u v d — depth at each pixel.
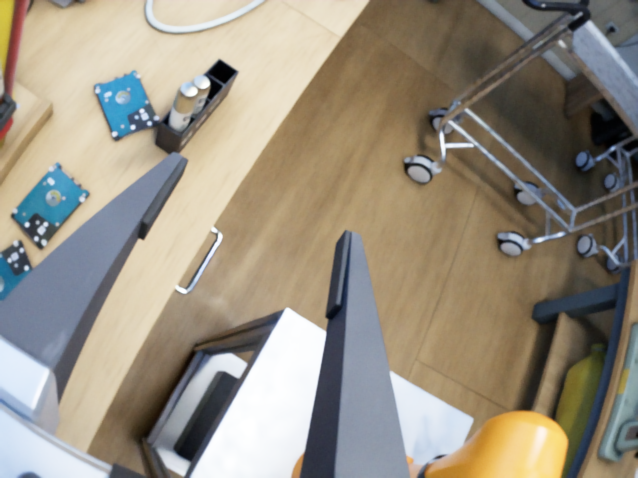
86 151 0.588
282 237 1.630
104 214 0.110
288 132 1.749
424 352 1.726
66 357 0.083
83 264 0.096
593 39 1.239
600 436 1.182
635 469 1.263
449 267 1.872
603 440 1.170
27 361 0.070
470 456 0.390
